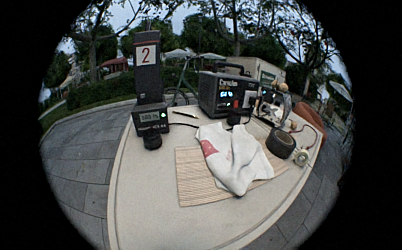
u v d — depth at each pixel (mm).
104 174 779
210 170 230
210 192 182
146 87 297
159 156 262
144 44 224
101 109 2221
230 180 172
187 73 3425
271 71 1424
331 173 495
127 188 167
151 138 260
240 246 76
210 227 119
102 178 727
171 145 302
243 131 374
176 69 3298
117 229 80
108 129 1515
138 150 271
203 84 455
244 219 125
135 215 120
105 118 1866
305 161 187
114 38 9634
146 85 294
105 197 563
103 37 2315
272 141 269
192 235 105
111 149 1127
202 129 344
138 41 211
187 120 433
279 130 303
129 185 174
